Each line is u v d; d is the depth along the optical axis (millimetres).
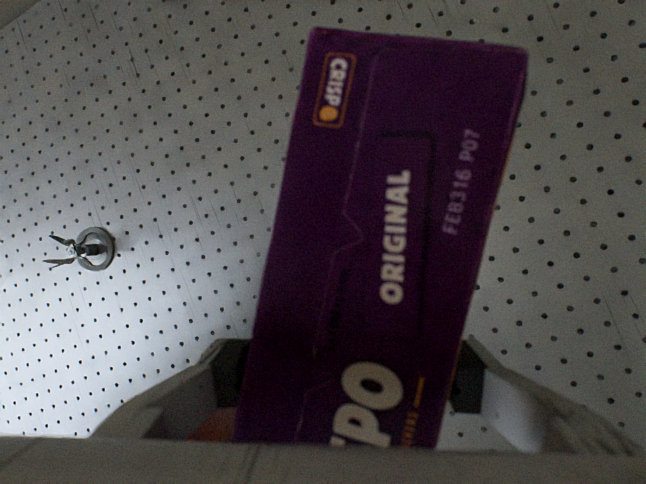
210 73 312
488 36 251
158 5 319
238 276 304
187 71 313
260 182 297
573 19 238
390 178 65
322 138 69
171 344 322
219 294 309
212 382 80
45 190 356
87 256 343
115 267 336
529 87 245
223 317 308
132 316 332
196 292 315
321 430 69
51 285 357
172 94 317
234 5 300
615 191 233
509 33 248
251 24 297
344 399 68
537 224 245
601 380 237
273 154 294
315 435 69
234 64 301
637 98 230
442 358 64
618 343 235
